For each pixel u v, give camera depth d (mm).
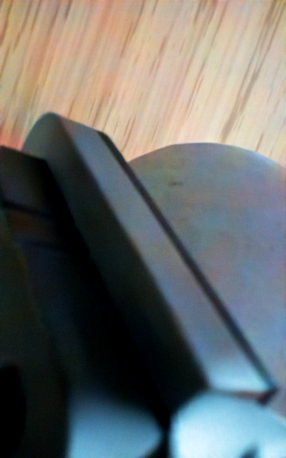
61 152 51
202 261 50
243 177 56
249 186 55
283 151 142
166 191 56
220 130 131
